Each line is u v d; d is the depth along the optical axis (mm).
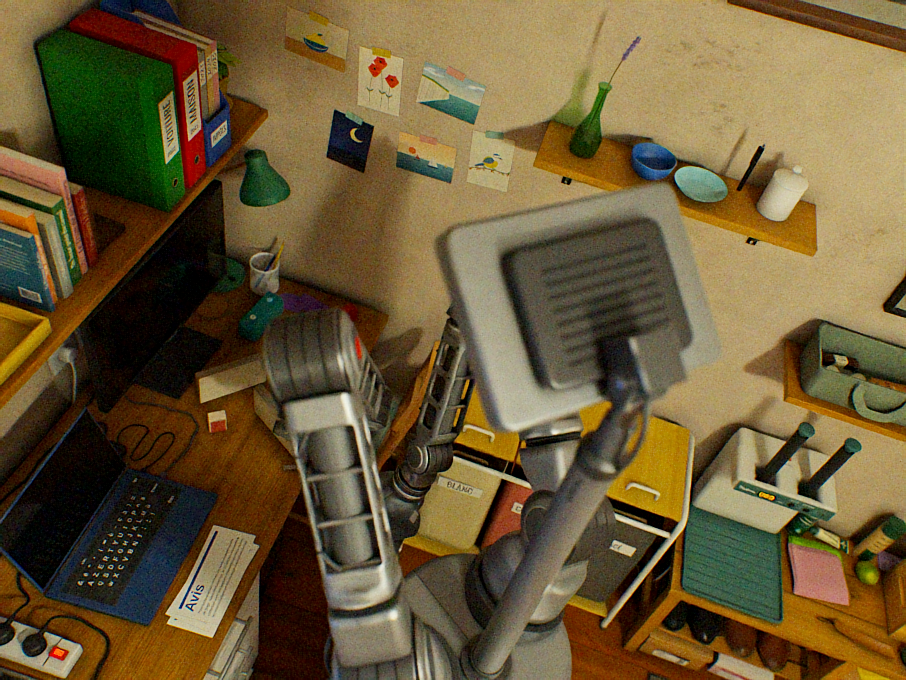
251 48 1919
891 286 1893
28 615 1665
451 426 1613
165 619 1705
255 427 2050
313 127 2025
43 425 1946
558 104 1798
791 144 1719
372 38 1813
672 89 1705
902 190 1727
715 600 2280
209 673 1759
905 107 1609
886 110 1622
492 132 1891
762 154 1751
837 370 1975
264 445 2021
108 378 1825
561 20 1668
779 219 1720
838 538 2508
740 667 2566
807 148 1716
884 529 2375
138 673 1629
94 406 2006
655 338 774
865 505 2434
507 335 790
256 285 2328
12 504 1579
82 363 2018
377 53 1833
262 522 1884
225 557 1808
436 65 1814
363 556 1059
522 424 783
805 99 1647
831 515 2151
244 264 2450
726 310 2068
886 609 2378
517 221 816
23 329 1408
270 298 2254
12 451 1859
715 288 2029
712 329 902
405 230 2177
